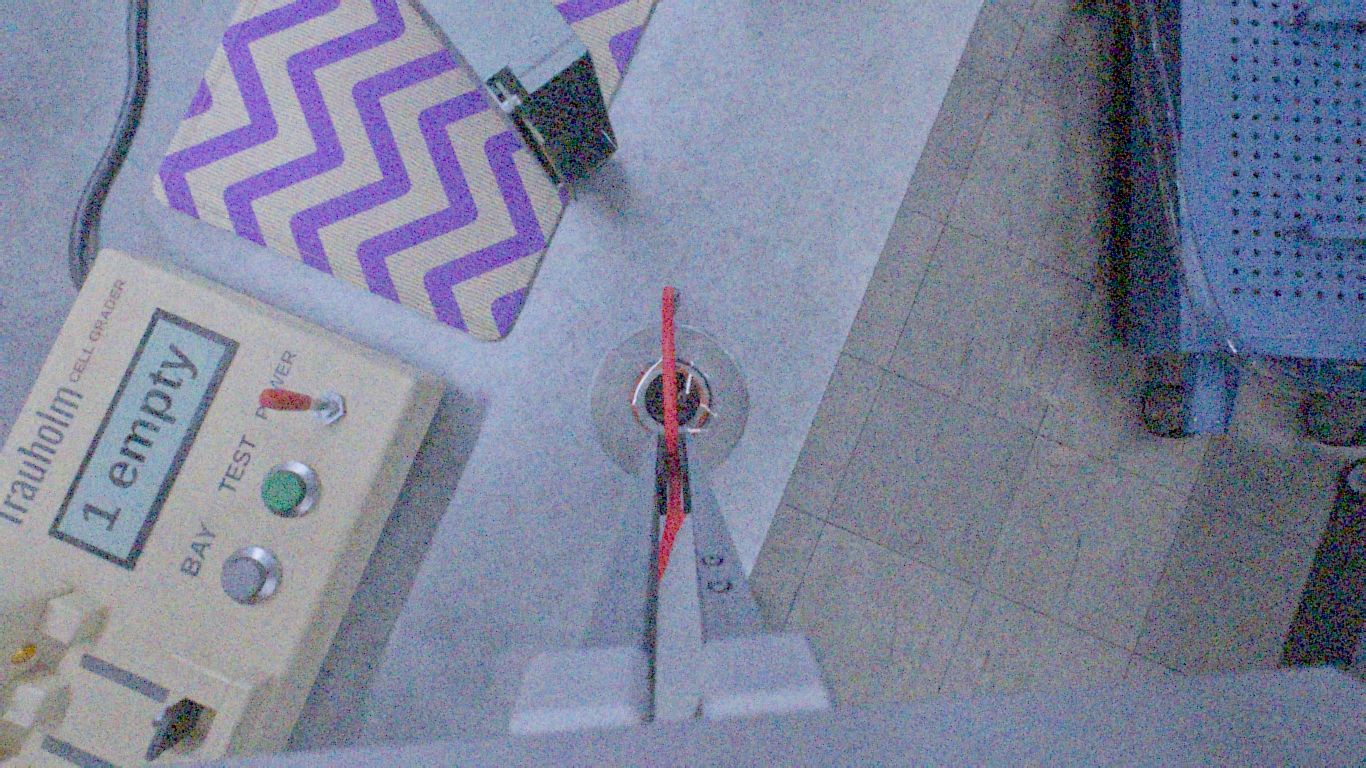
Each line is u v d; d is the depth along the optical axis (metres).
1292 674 0.051
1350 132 0.980
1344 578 1.111
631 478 0.279
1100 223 1.152
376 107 0.286
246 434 0.240
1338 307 0.962
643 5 0.289
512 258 0.282
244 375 0.241
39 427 0.240
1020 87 1.169
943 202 1.154
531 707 0.059
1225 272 0.965
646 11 0.289
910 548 1.113
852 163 0.288
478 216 0.283
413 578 0.276
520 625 0.274
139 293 0.243
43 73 0.290
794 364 0.282
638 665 0.065
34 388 0.241
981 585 1.109
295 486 0.230
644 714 0.059
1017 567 1.111
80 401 0.240
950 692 1.097
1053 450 1.125
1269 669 1.101
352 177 0.284
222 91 0.286
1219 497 1.120
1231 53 0.988
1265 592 1.109
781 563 1.110
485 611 0.275
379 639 0.274
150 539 0.237
